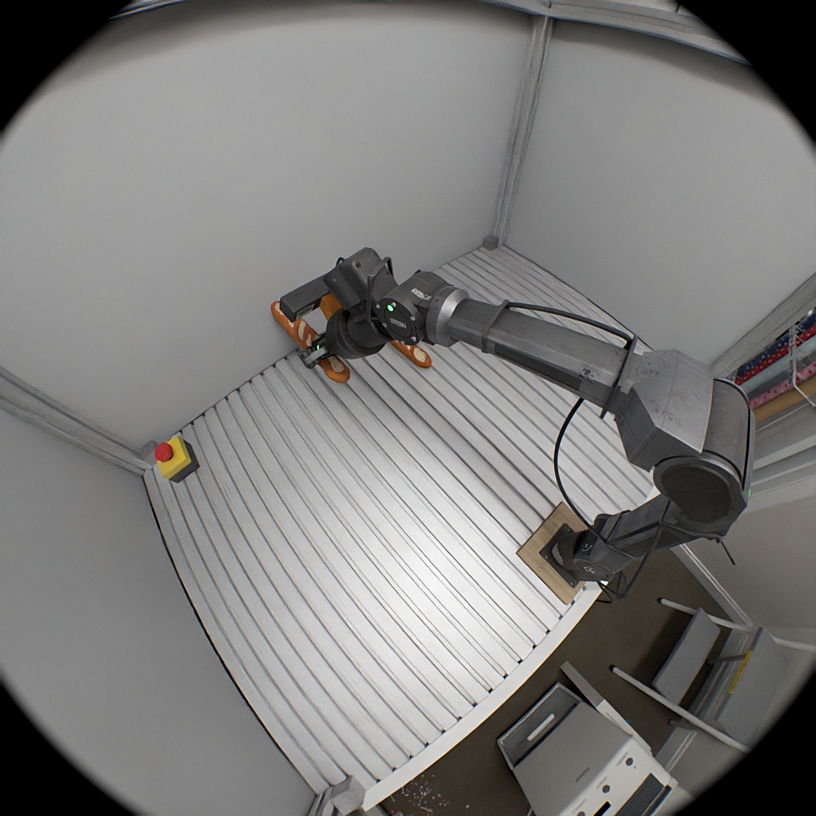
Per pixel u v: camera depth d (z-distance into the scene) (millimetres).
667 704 612
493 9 331
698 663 667
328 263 601
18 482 245
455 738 342
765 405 720
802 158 230
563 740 584
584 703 666
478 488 550
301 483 558
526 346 209
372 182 517
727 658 700
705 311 534
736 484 122
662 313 634
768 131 249
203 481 557
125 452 491
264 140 341
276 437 605
